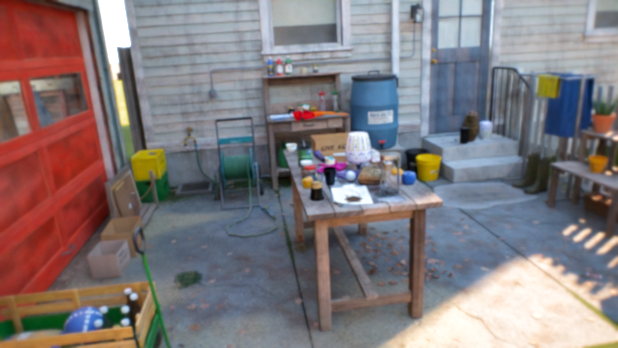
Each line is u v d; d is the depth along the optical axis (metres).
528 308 2.583
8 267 2.681
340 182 2.644
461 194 4.543
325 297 2.433
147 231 4.091
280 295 2.895
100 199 4.387
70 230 3.623
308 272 3.169
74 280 3.250
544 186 4.450
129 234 3.503
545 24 5.464
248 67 5.107
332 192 2.470
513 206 4.144
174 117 5.200
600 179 3.450
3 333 2.224
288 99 5.319
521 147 5.445
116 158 4.571
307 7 5.149
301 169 2.981
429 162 4.946
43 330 2.163
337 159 3.098
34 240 3.026
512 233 3.580
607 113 3.723
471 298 2.724
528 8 5.384
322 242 2.330
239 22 4.990
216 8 4.908
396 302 2.530
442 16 5.308
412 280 2.486
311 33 5.605
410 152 5.549
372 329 2.490
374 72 5.365
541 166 4.394
